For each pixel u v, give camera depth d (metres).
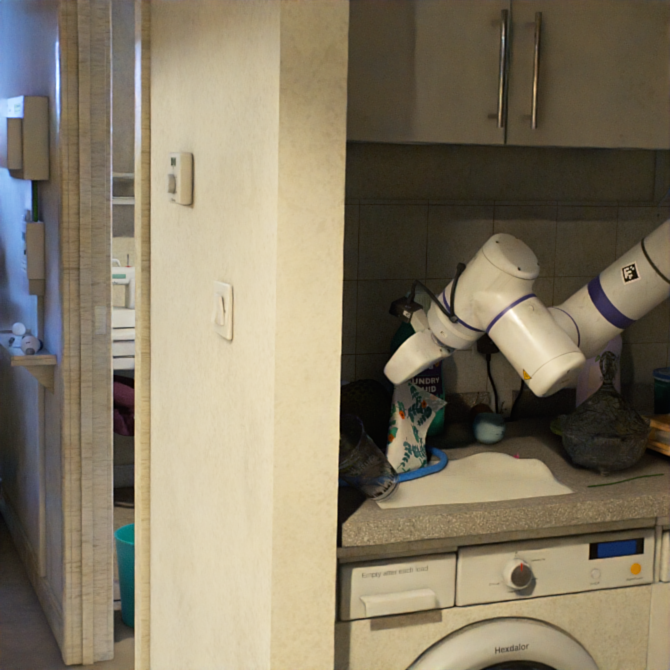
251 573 1.929
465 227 2.586
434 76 2.182
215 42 2.019
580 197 2.682
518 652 2.048
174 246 2.313
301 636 1.869
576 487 2.136
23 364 3.627
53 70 3.546
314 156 1.767
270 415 1.817
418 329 2.154
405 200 2.529
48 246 3.738
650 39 2.328
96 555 3.550
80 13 3.308
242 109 1.896
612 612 2.163
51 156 3.630
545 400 2.703
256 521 1.896
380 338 2.553
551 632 2.087
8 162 3.629
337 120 1.772
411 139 2.183
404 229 2.537
